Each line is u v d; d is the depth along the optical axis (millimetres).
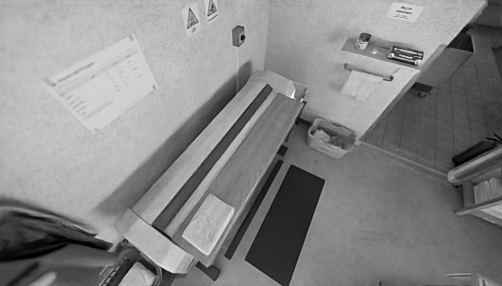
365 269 1723
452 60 2481
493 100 2969
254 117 1539
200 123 1689
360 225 1941
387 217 1982
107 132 962
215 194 1169
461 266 1723
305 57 2058
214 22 1297
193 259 1193
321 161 2387
